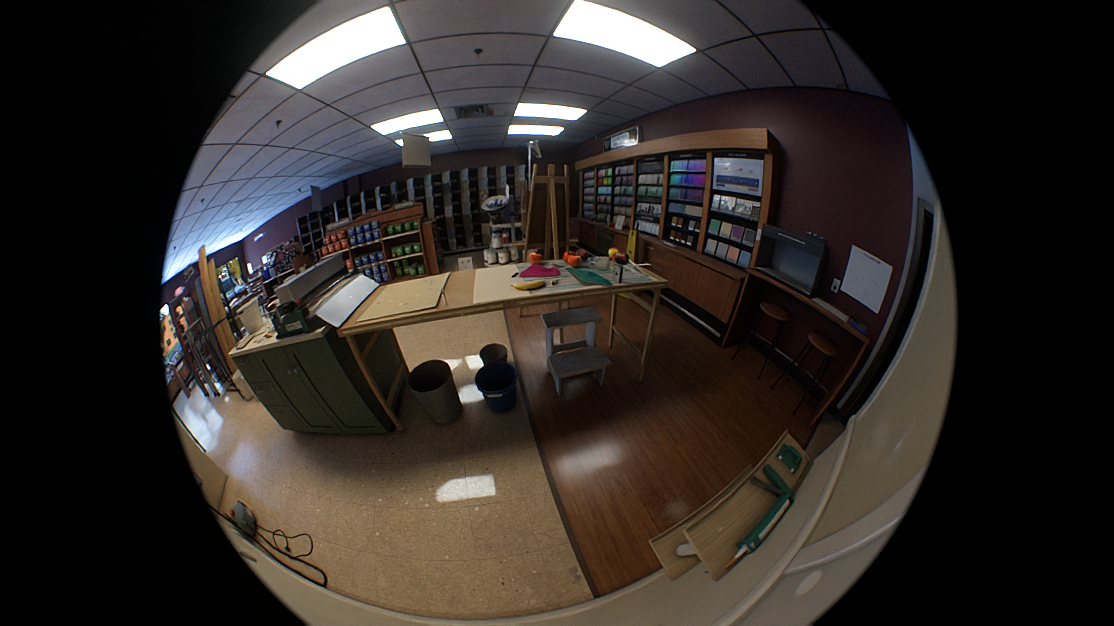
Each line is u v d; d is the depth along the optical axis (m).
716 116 1.535
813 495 0.194
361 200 3.920
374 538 0.501
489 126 3.302
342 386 0.816
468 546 0.635
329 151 1.786
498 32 0.762
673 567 0.384
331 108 0.837
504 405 1.370
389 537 0.545
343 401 0.855
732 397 1.407
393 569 0.391
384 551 0.461
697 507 0.764
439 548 0.588
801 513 0.179
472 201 5.064
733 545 0.261
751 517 0.312
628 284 1.131
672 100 1.871
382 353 1.247
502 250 3.283
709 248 2.233
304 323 0.594
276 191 1.648
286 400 0.668
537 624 0.262
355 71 0.548
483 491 0.923
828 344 0.923
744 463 0.909
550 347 1.566
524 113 2.844
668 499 0.847
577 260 1.313
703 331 2.217
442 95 1.707
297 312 0.558
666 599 0.226
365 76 0.699
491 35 0.788
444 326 2.371
